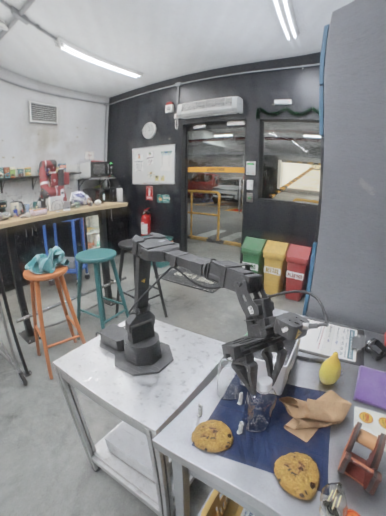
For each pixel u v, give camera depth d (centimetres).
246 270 52.3
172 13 186.9
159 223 421.1
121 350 93.1
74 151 390.7
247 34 212.9
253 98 289.9
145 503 84.6
